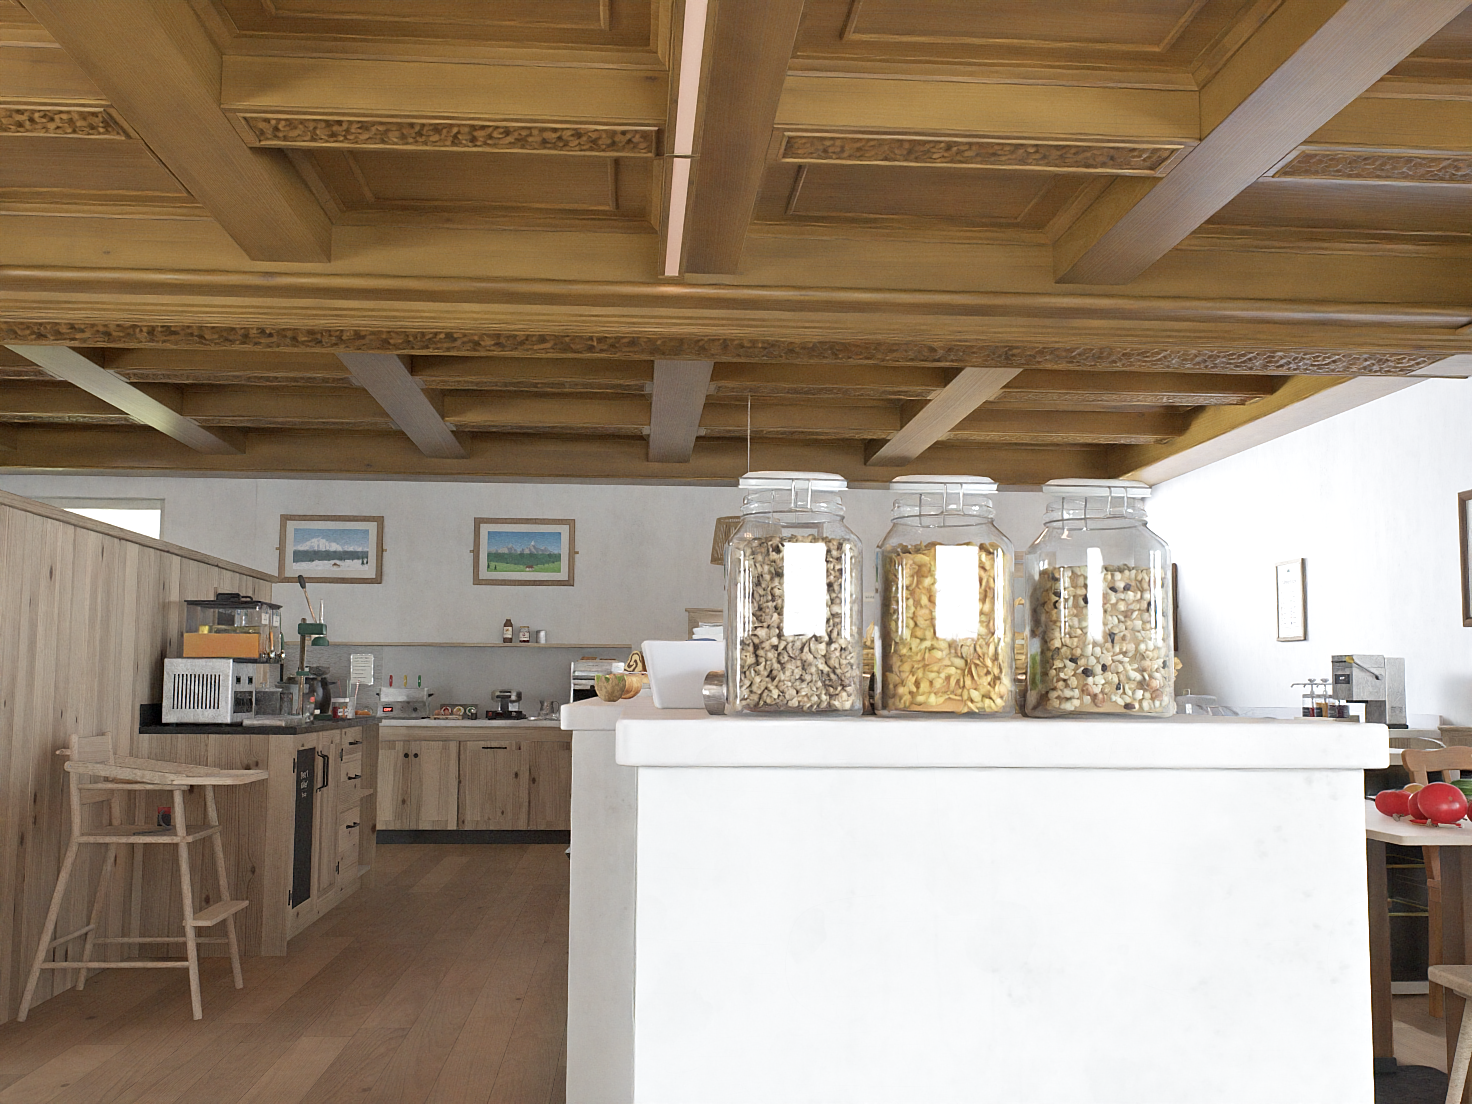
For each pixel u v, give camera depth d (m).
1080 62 4.227
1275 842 1.304
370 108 4.135
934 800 1.286
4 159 5.073
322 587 10.528
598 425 9.029
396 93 4.143
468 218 5.630
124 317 5.716
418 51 4.128
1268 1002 1.290
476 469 10.396
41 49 4.081
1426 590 6.920
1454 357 6.217
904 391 7.945
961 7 3.892
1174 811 1.300
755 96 3.997
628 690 3.397
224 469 10.200
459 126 4.239
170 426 9.174
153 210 5.548
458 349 6.190
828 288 5.696
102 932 5.395
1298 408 7.662
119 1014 4.687
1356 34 3.594
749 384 7.780
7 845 4.562
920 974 1.271
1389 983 4.040
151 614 5.893
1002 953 1.277
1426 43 4.087
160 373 7.586
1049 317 5.934
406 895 7.400
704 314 5.847
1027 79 4.266
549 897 7.367
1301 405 7.582
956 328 5.935
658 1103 1.245
